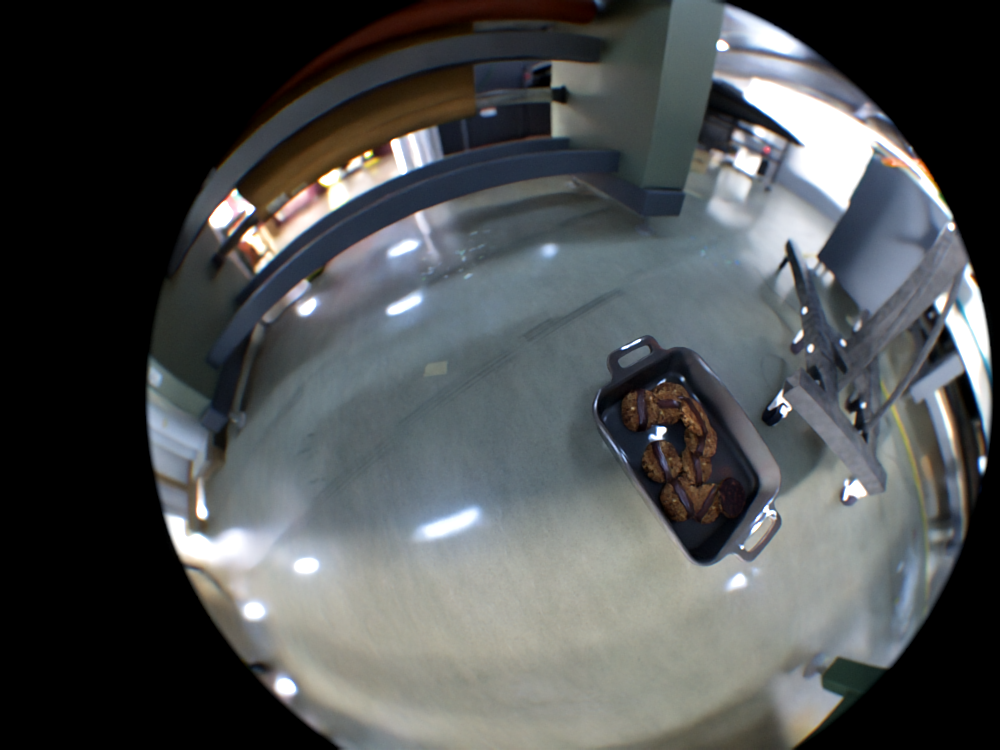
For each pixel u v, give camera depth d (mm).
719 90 614
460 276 662
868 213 343
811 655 173
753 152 1761
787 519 373
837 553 306
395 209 439
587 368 525
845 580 260
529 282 642
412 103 318
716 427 451
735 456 424
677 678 235
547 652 280
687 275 687
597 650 282
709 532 361
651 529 387
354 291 670
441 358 532
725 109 1177
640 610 319
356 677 161
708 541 342
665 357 442
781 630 247
